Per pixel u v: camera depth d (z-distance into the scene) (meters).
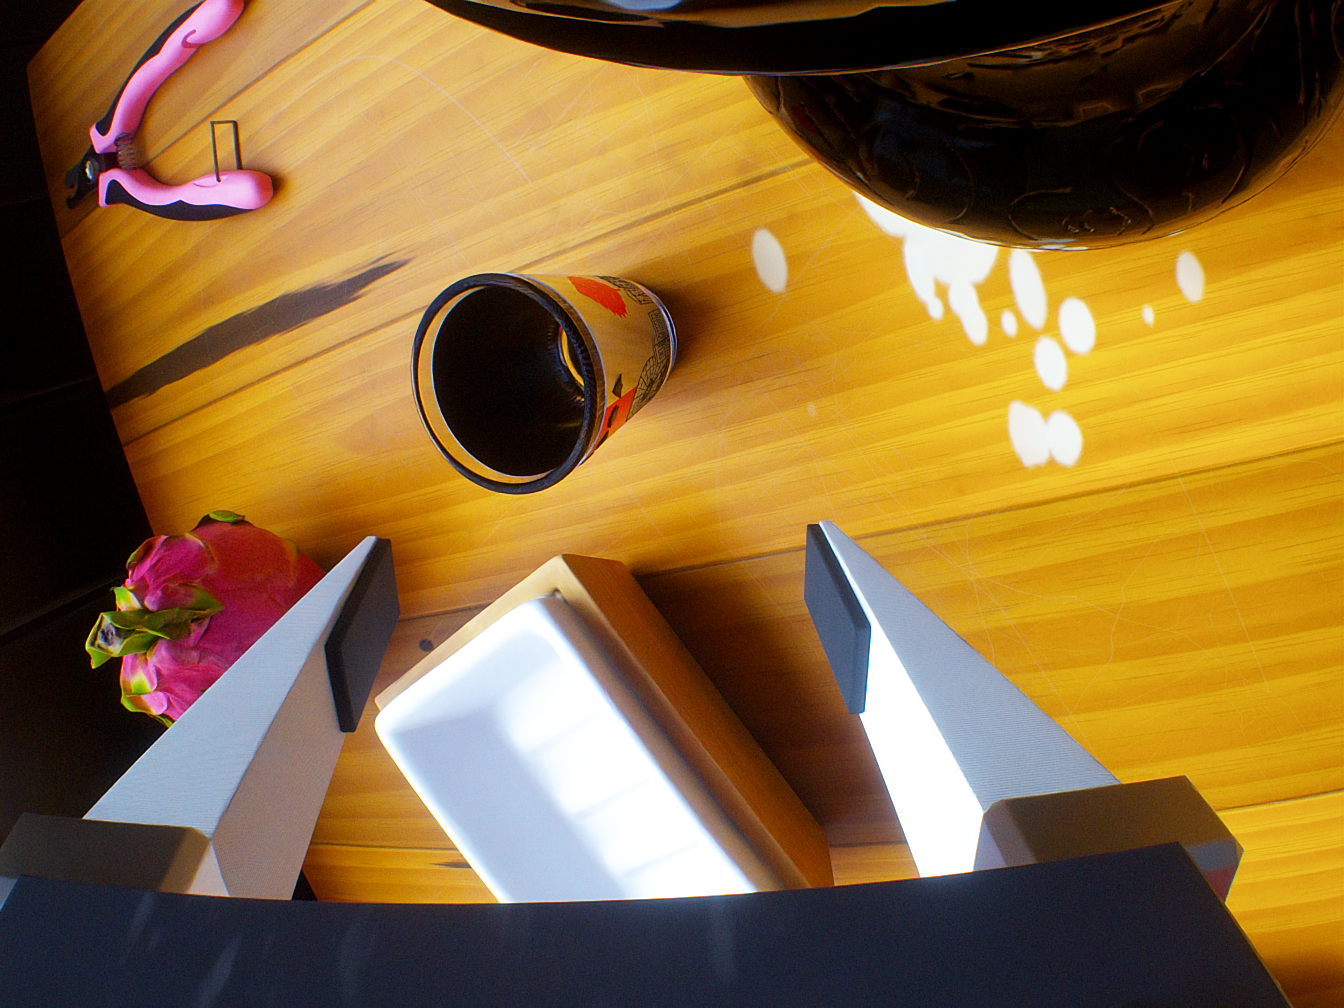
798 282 0.246
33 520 0.406
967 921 0.054
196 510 0.373
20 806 0.369
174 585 0.261
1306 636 0.218
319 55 0.284
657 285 0.262
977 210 0.167
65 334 0.434
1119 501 0.229
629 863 0.296
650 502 0.284
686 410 0.270
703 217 0.251
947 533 0.250
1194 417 0.216
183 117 0.316
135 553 0.285
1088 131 0.142
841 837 0.292
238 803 0.083
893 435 0.248
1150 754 0.244
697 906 0.056
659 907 0.056
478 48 0.261
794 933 0.054
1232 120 0.138
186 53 0.301
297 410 0.331
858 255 0.238
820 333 0.248
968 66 0.132
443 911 0.055
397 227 0.291
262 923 0.053
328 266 0.307
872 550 0.260
